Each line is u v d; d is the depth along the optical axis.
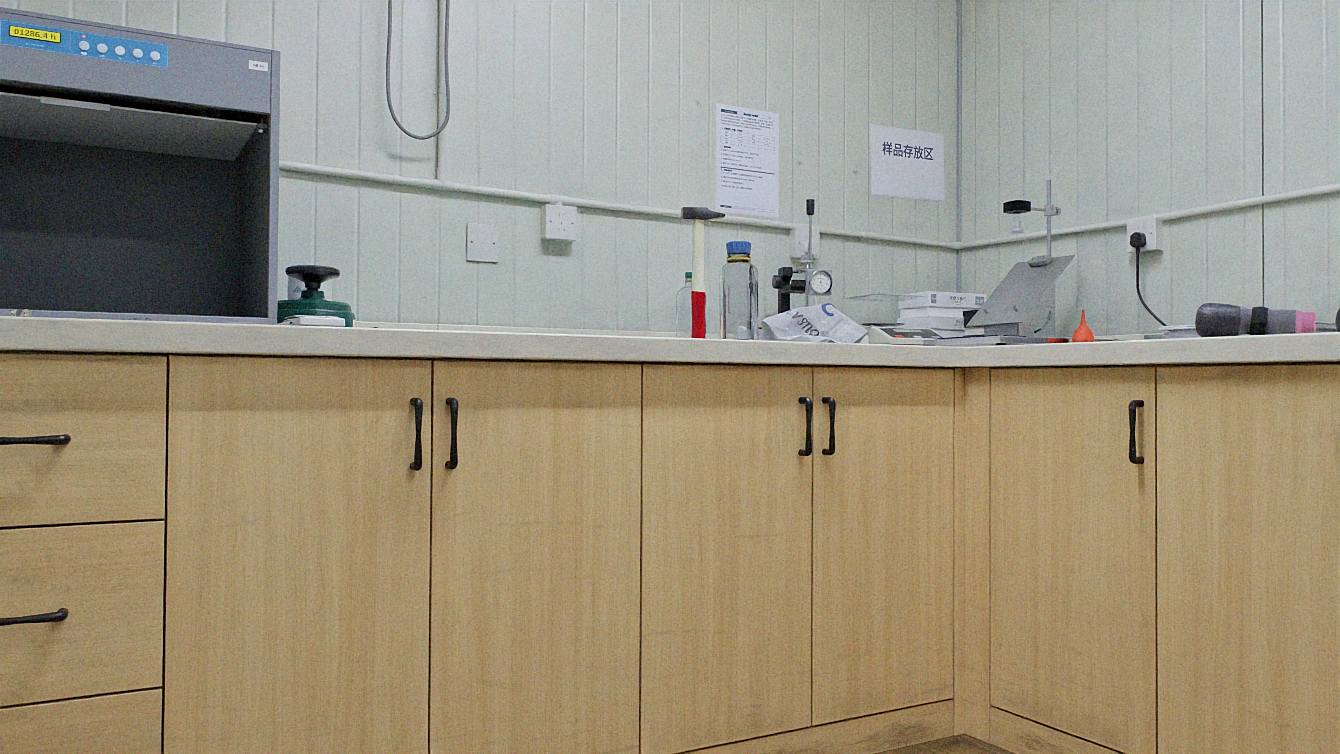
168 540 1.552
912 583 2.292
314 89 2.304
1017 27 3.086
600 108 2.657
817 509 2.163
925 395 2.318
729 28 2.859
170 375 1.557
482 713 1.793
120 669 1.519
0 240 1.926
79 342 1.475
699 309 2.329
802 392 2.147
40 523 1.471
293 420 1.644
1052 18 2.973
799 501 2.140
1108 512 2.038
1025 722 2.213
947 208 3.261
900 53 3.171
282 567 1.633
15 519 1.456
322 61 2.313
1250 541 1.788
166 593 1.550
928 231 3.219
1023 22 3.067
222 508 1.590
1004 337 2.427
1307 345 1.684
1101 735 2.045
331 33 2.323
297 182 2.283
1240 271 2.476
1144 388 1.972
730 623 2.051
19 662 1.456
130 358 1.530
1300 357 1.693
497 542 1.811
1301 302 2.350
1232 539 1.816
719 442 2.044
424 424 1.749
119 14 2.113
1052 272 2.591
